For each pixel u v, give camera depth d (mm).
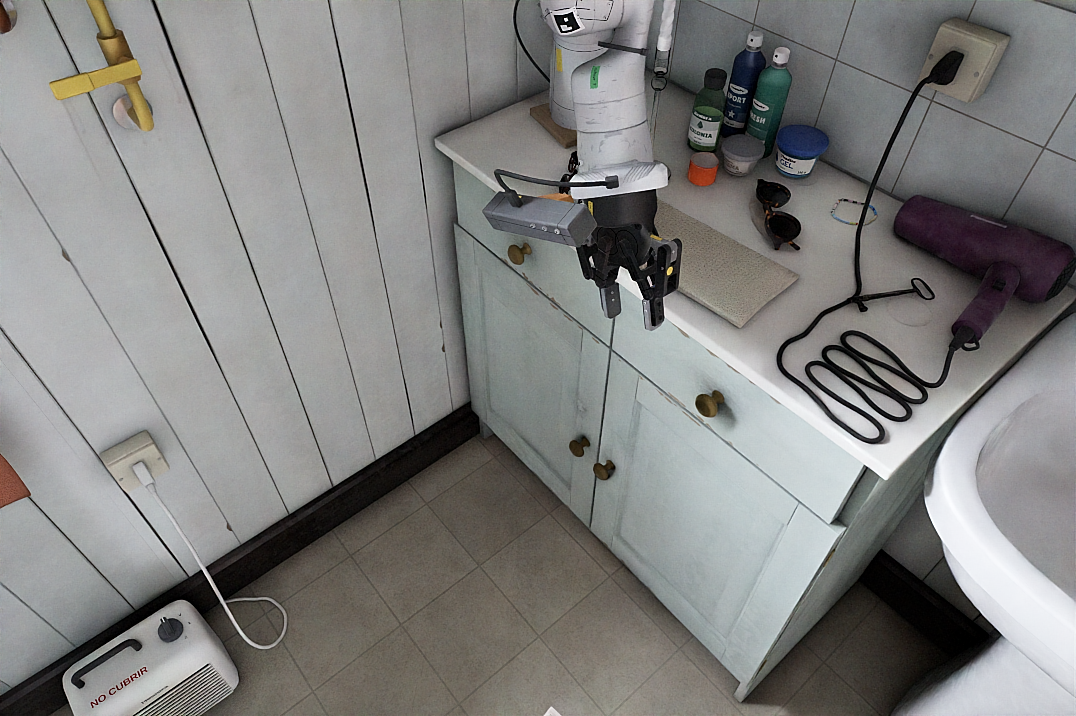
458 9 1132
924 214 1005
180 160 987
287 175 1104
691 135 1189
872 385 869
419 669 1478
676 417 1090
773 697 1447
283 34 980
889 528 1362
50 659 1366
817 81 1128
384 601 1570
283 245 1171
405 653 1498
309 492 1579
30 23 800
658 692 1451
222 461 1358
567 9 656
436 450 1776
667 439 1148
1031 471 955
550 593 1583
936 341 924
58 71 841
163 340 1129
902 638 1526
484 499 1735
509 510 1715
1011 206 1000
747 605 1197
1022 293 939
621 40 699
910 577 1492
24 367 1013
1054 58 883
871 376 883
